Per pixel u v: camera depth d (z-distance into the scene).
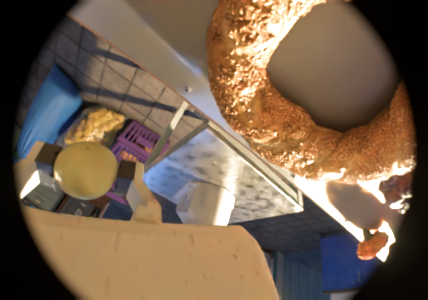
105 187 0.090
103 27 0.102
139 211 0.089
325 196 0.185
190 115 1.210
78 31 0.894
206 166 0.450
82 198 0.086
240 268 0.085
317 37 0.084
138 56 0.114
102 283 0.054
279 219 2.124
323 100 0.109
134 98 1.203
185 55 0.107
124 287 0.057
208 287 0.071
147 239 0.074
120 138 1.212
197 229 0.091
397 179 0.122
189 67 0.113
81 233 0.061
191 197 0.511
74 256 0.055
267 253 3.116
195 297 0.066
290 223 2.149
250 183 0.464
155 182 0.583
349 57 0.086
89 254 0.058
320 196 0.187
